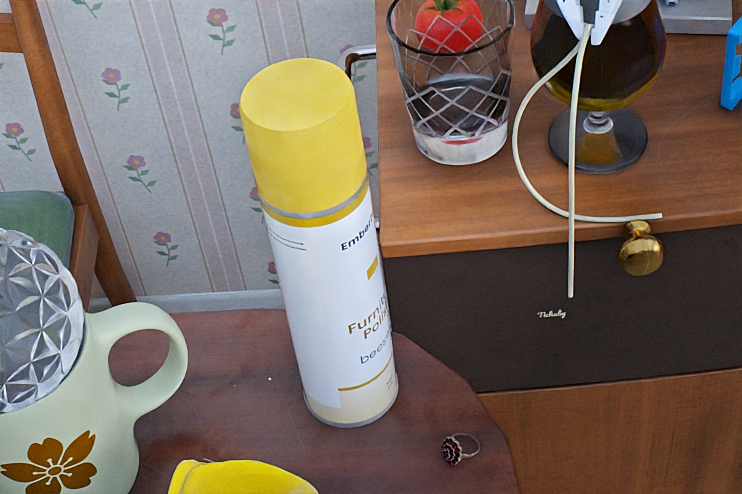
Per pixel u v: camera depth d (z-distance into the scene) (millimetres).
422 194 879
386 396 711
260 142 593
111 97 1425
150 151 1469
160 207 1525
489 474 664
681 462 982
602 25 717
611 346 896
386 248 853
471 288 873
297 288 650
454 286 874
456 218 852
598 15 717
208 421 742
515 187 861
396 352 750
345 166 599
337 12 1310
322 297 646
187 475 650
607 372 915
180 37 1359
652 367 906
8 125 1475
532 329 893
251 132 596
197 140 1448
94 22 1362
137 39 1368
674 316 868
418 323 904
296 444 714
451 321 898
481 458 674
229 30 1344
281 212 618
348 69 1134
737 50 911
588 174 853
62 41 1384
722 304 854
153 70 1392
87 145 1477
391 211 873
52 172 1513
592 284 856
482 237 835
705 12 929
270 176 604
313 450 708
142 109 1430
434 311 893
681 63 916
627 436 965
